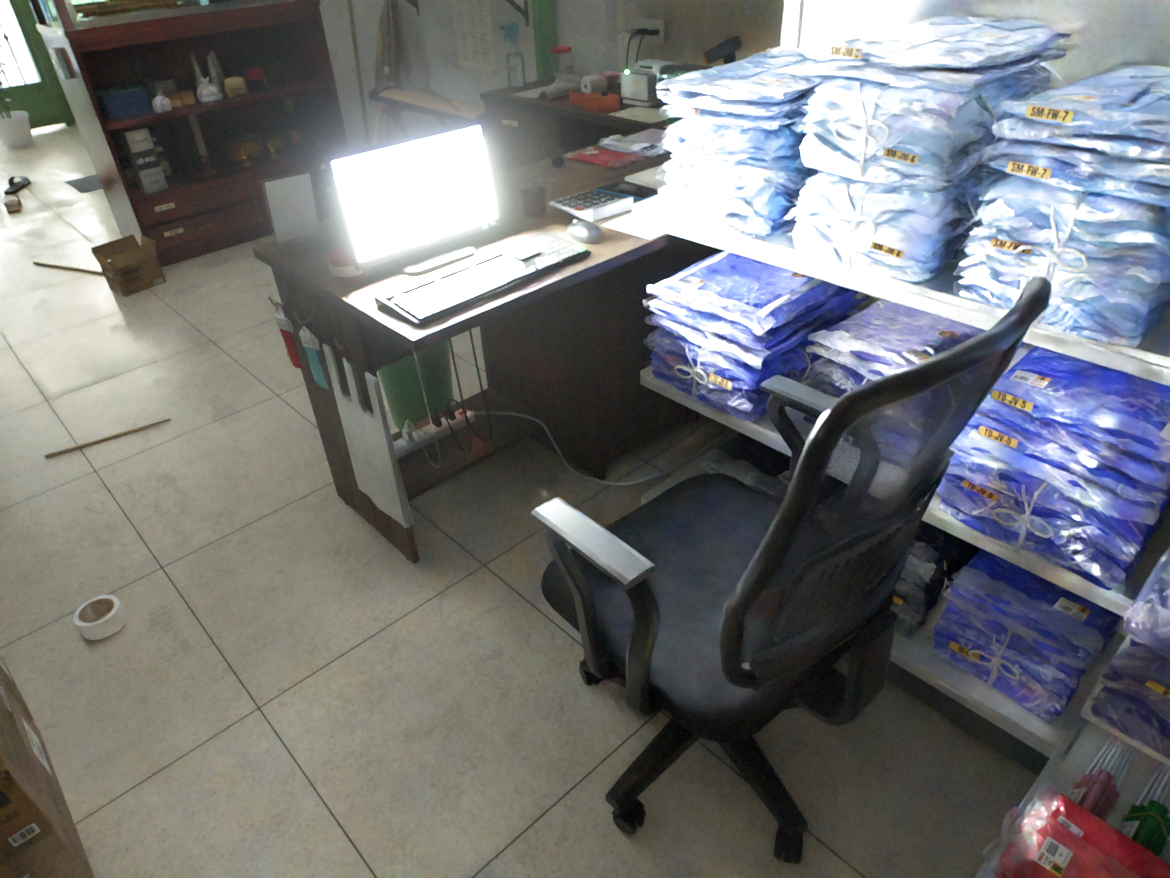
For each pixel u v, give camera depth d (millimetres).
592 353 1979
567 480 2234
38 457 2473
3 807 1203
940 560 1443
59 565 2048
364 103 4515
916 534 1462
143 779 1522
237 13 3531
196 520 2172
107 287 3606
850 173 1134
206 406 2678
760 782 1347
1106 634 1265
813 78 1240
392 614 1845
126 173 3707
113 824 1449
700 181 1322
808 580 910
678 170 1369
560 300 1985
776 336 1447
